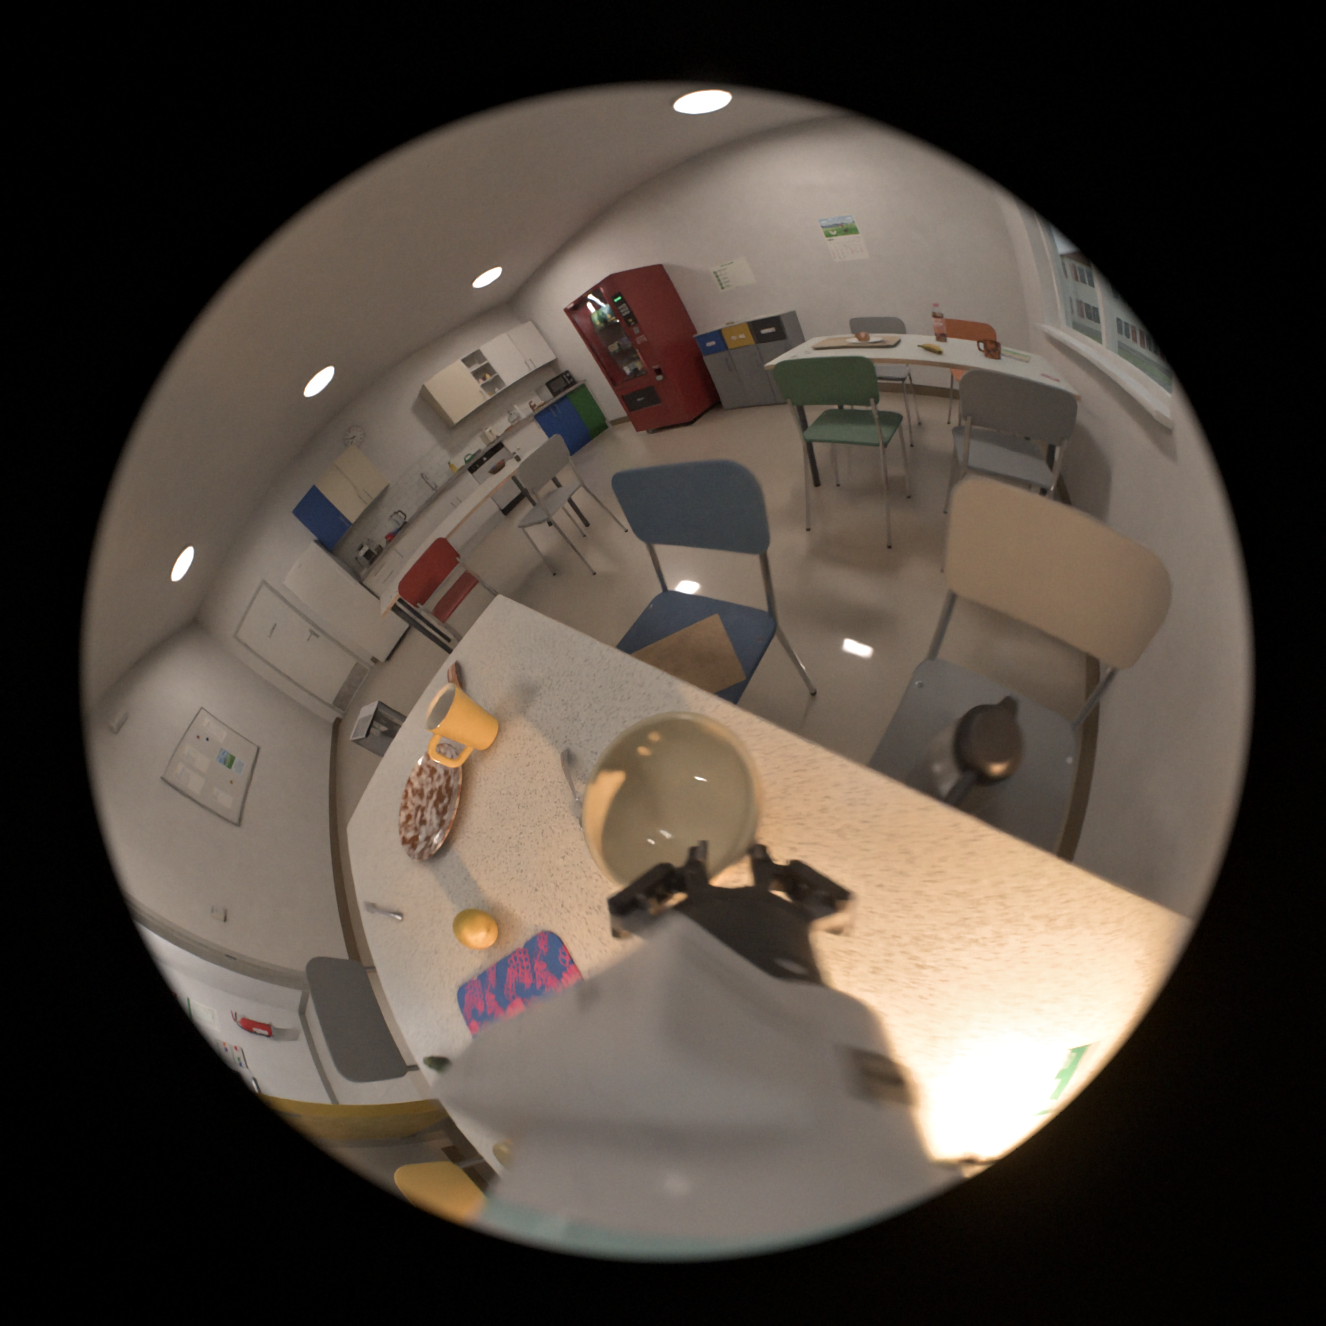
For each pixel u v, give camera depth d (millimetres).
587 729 434
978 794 270
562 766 401
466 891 372
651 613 934
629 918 151
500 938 315
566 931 296
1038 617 311
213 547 1254
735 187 807
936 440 1487
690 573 1694
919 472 1405
